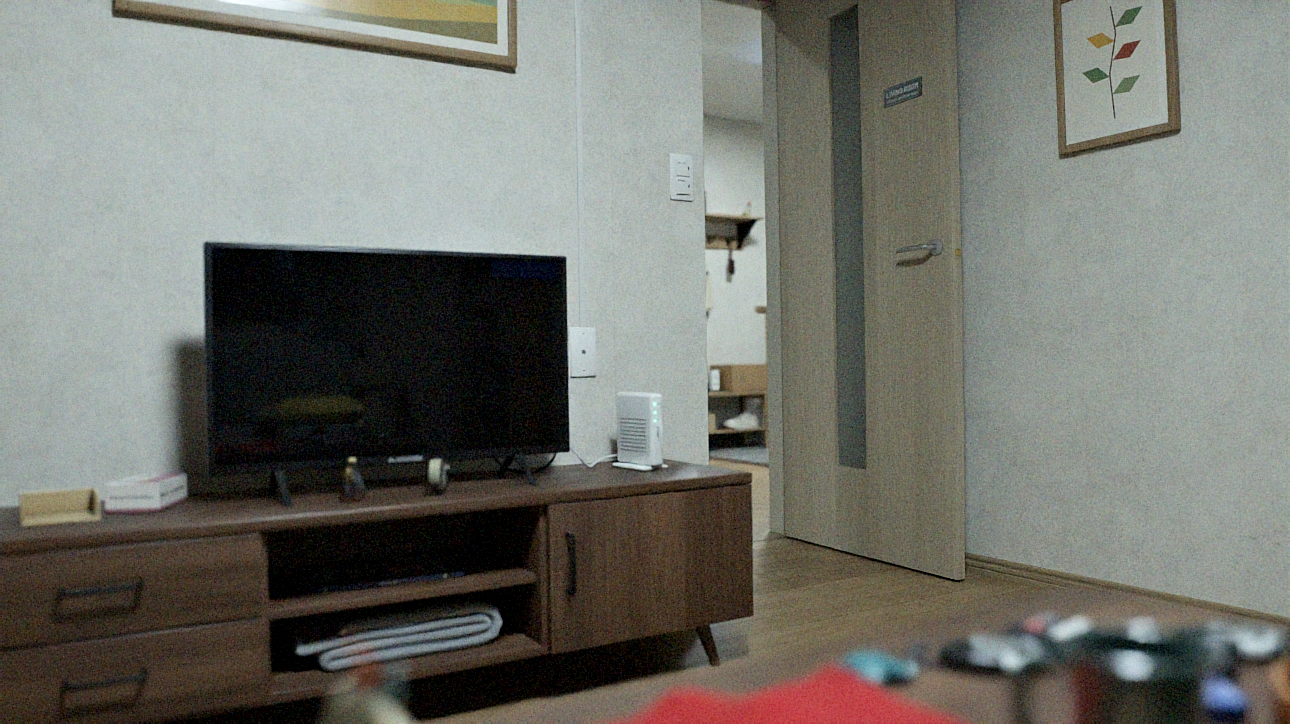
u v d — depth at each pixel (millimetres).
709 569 2003
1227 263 2228
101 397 1781
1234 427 2221
